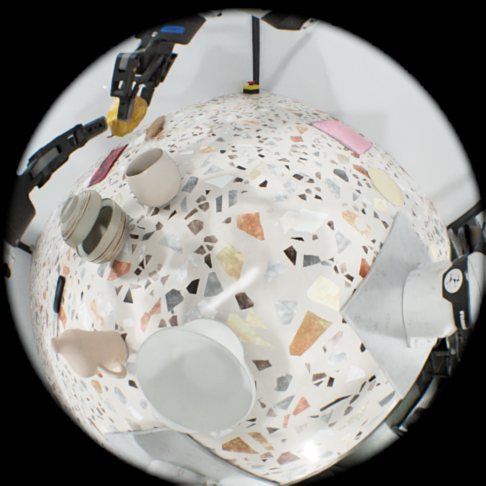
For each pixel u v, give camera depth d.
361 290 0.183
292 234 0.233
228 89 0.533
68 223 0.112
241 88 0.559
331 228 0.235
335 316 0.186
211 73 0.399
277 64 0.369
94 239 0.211
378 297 0.176
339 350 0.166
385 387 0.121
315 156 0.308
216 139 0.341
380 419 0.085
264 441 0.111
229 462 0.084
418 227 0.236
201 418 0.102
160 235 0.240
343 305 0.190
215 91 0.511
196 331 0.128
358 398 0.126
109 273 0.217
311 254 0.220
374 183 0.278
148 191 0.201
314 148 0.322
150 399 0.097
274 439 0.111
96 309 0.191
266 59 0.366
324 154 0.313
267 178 0.277
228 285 0.208
